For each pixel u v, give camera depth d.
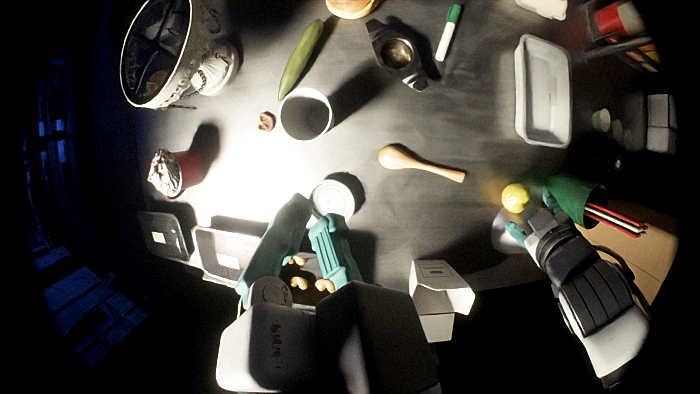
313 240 0.136
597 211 0.225
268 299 0.067
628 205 0.256
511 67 0.325
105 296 1.647
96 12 1.045
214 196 0.442
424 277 0.359
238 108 0.391
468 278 0.436
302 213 0.116
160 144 0.427
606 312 0.074
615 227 0.181
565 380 0.899
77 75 1.274
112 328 1.254
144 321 0.992
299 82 0.371
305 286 0.443
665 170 0.519
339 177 0.406
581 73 0.297
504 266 0.423
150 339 0.981
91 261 2.117
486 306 1.440
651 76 0.226
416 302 0.387
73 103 1.378
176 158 0.336
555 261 0.154
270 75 0.372
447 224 0.410
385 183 0.402
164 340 1.114
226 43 0.342
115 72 1.236
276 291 0.072
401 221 0.416
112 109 1.331
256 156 0.411
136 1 0.207
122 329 1.325
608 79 0.281
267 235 0.094
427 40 0.333
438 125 0.369
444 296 0.394
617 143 0.315
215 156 0.419
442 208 0.403
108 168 1.499
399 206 0.409
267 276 0.075
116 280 1.903
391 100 0.366
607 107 0.300
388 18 0.330
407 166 0.378
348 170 0.402
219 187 0.435
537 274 0.422
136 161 1.423
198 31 0.206
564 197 0.301
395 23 0.331
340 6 0.297
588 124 0.322
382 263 0.441
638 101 0.267
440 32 0.327
